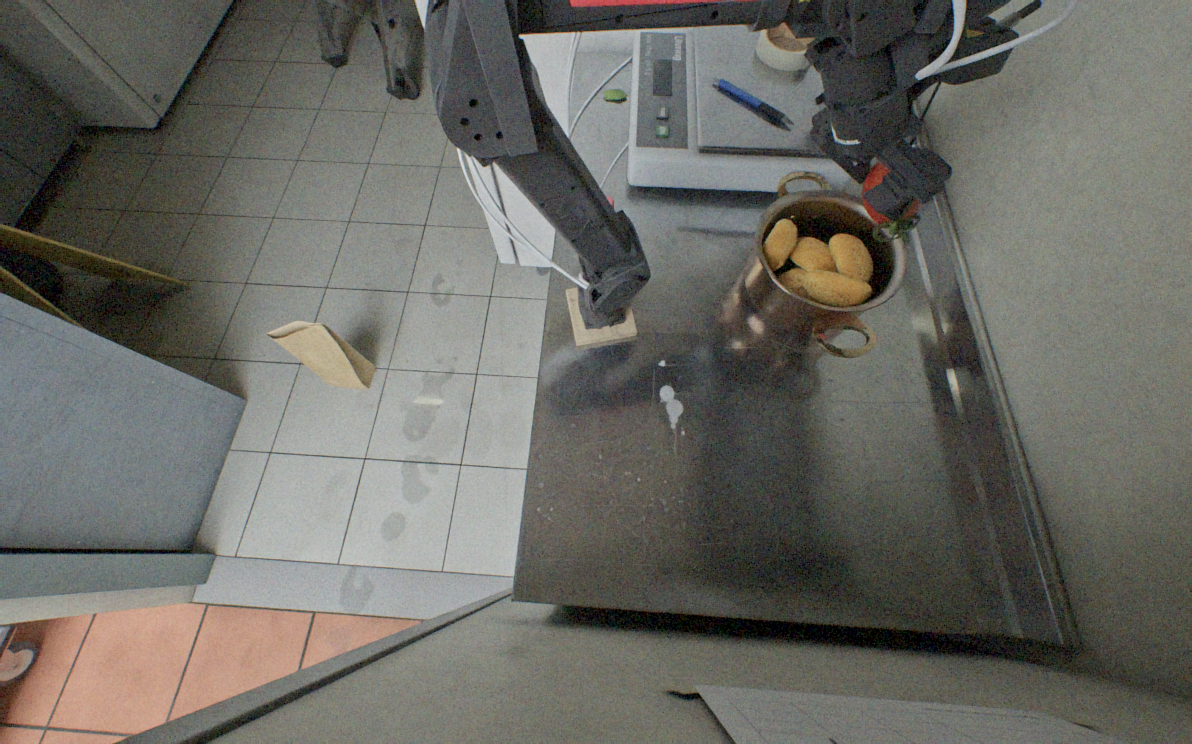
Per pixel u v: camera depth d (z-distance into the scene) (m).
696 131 0.656
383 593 1.265
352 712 0.208
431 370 1.523
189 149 1.920
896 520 0.529
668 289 0.652
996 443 0.524
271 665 1.200
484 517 1.341
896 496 0.540
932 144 0.685
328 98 2.035
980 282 0.581
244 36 2.207
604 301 0.527
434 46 0.276
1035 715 0.268
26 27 1.532
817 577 0.506
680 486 0.545
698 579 0.506
